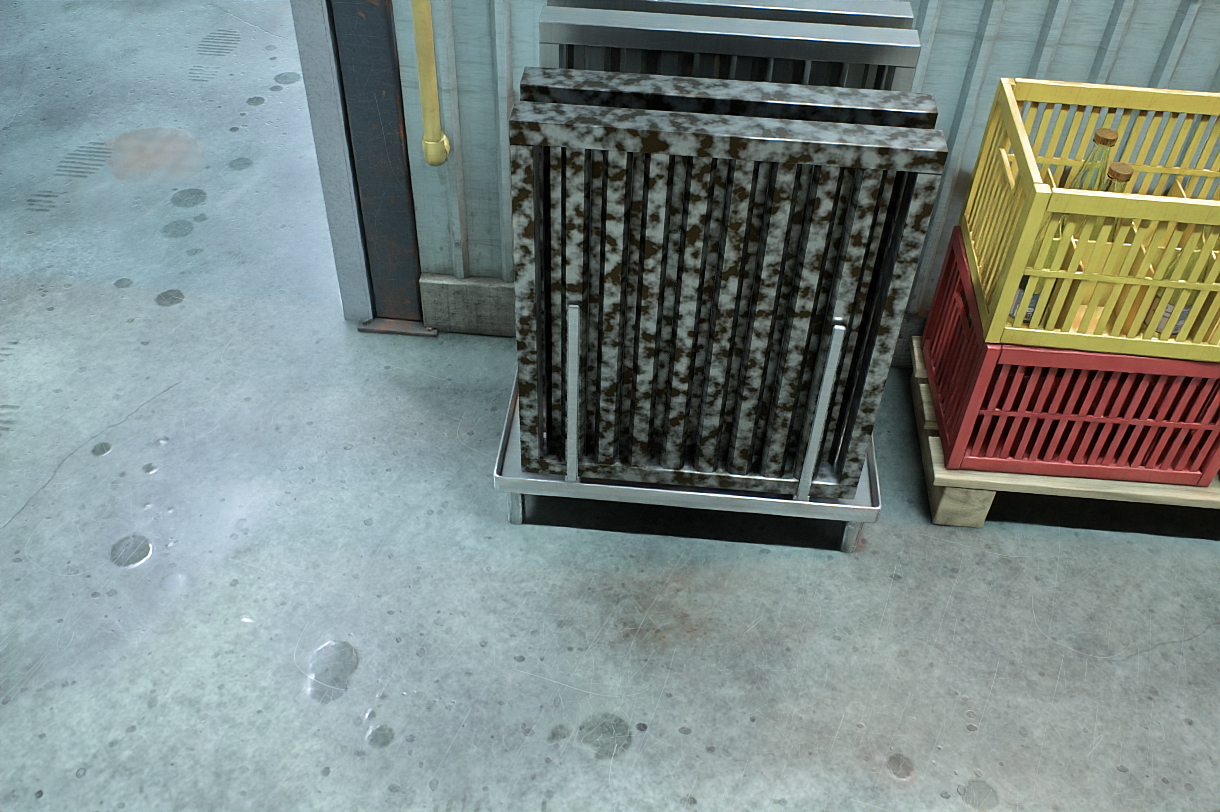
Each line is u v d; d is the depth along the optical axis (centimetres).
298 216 236.2
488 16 169.1
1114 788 147.0
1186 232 161.8
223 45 291.1
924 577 171.3
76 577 166.9
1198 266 144.3
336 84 178.1
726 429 163.6
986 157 167.3
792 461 166.2
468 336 209.5
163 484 180.7
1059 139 174.8
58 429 189.0
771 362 154.1
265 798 142.7
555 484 167.6
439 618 163.4
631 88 133.2
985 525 179.3
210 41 292.6
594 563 171.5
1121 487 171.1
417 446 188.4
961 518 177.4
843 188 134.3
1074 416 163.6
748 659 159.8
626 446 167.5
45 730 148.7
